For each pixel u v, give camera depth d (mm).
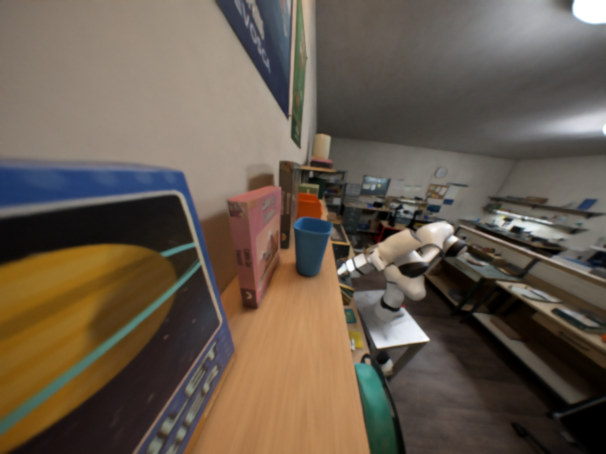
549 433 898
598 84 922
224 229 185
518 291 1240
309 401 107
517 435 883
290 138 509
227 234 193
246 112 200
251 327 155
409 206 3873
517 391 1092
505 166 3270
